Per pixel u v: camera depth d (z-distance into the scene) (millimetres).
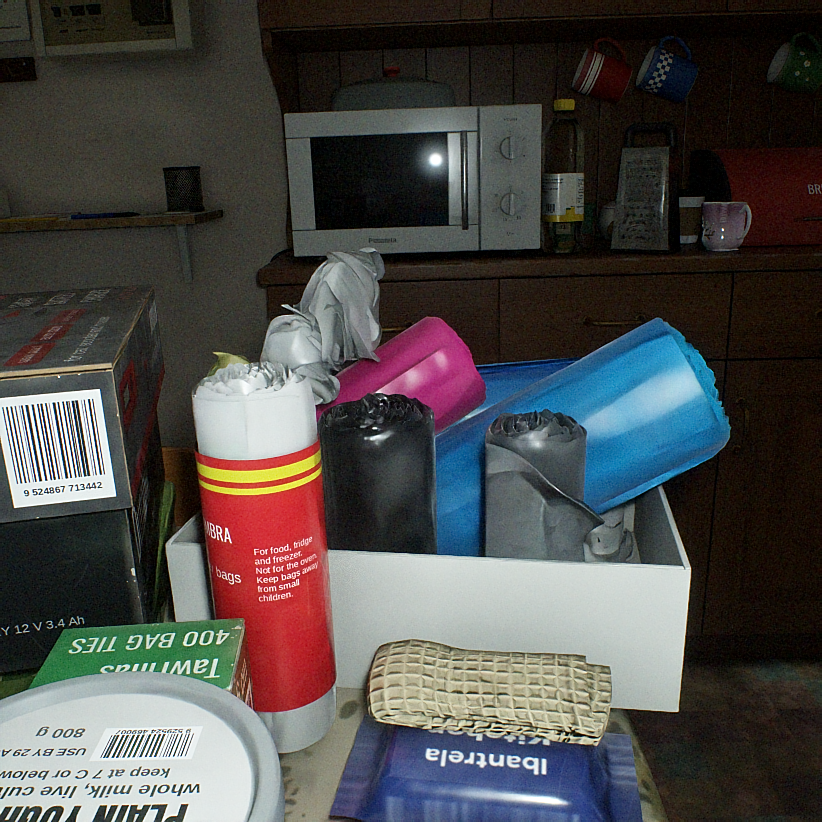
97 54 1659
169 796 216
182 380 1984
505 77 1732
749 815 1288
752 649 1686
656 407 412
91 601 357
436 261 1450
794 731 1475
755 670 1659
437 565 377
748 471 1534
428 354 459
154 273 1906
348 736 372
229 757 230
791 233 1504
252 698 337
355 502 378
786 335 1452
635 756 354
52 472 325
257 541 321
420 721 314
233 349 1956
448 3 1421
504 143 1388
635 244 1469
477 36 1600
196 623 327
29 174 1844
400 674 328
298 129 1412
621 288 1436
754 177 1521
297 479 320
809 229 1502
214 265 1896
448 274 1428
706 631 1642
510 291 1444
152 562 431
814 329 1448
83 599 356
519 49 1714
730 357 1468
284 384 320
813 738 1454
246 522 318
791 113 1735
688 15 1432
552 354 1476
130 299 483
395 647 350
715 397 426
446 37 1600
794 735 1464
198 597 405
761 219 1503
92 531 348
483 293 1446
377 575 384
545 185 1459
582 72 1507
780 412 1499
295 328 396
